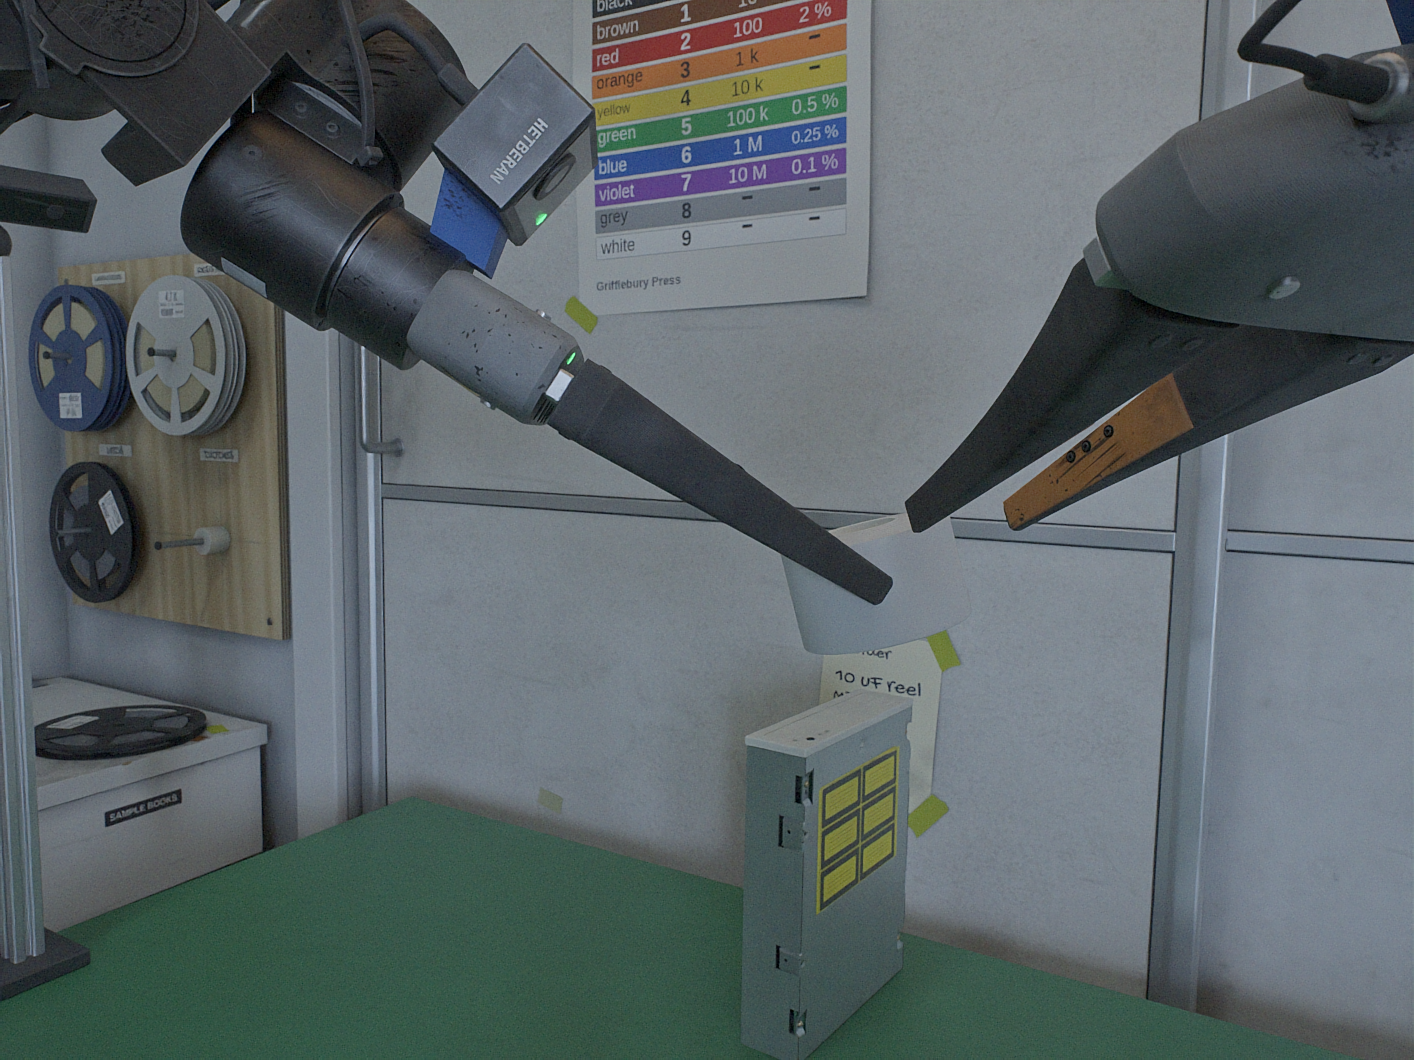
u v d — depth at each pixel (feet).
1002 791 2.829
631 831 3.453
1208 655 2.524
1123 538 2.617
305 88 1.203
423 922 2.683
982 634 2.823
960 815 2.893
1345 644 2.515
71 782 3.467
